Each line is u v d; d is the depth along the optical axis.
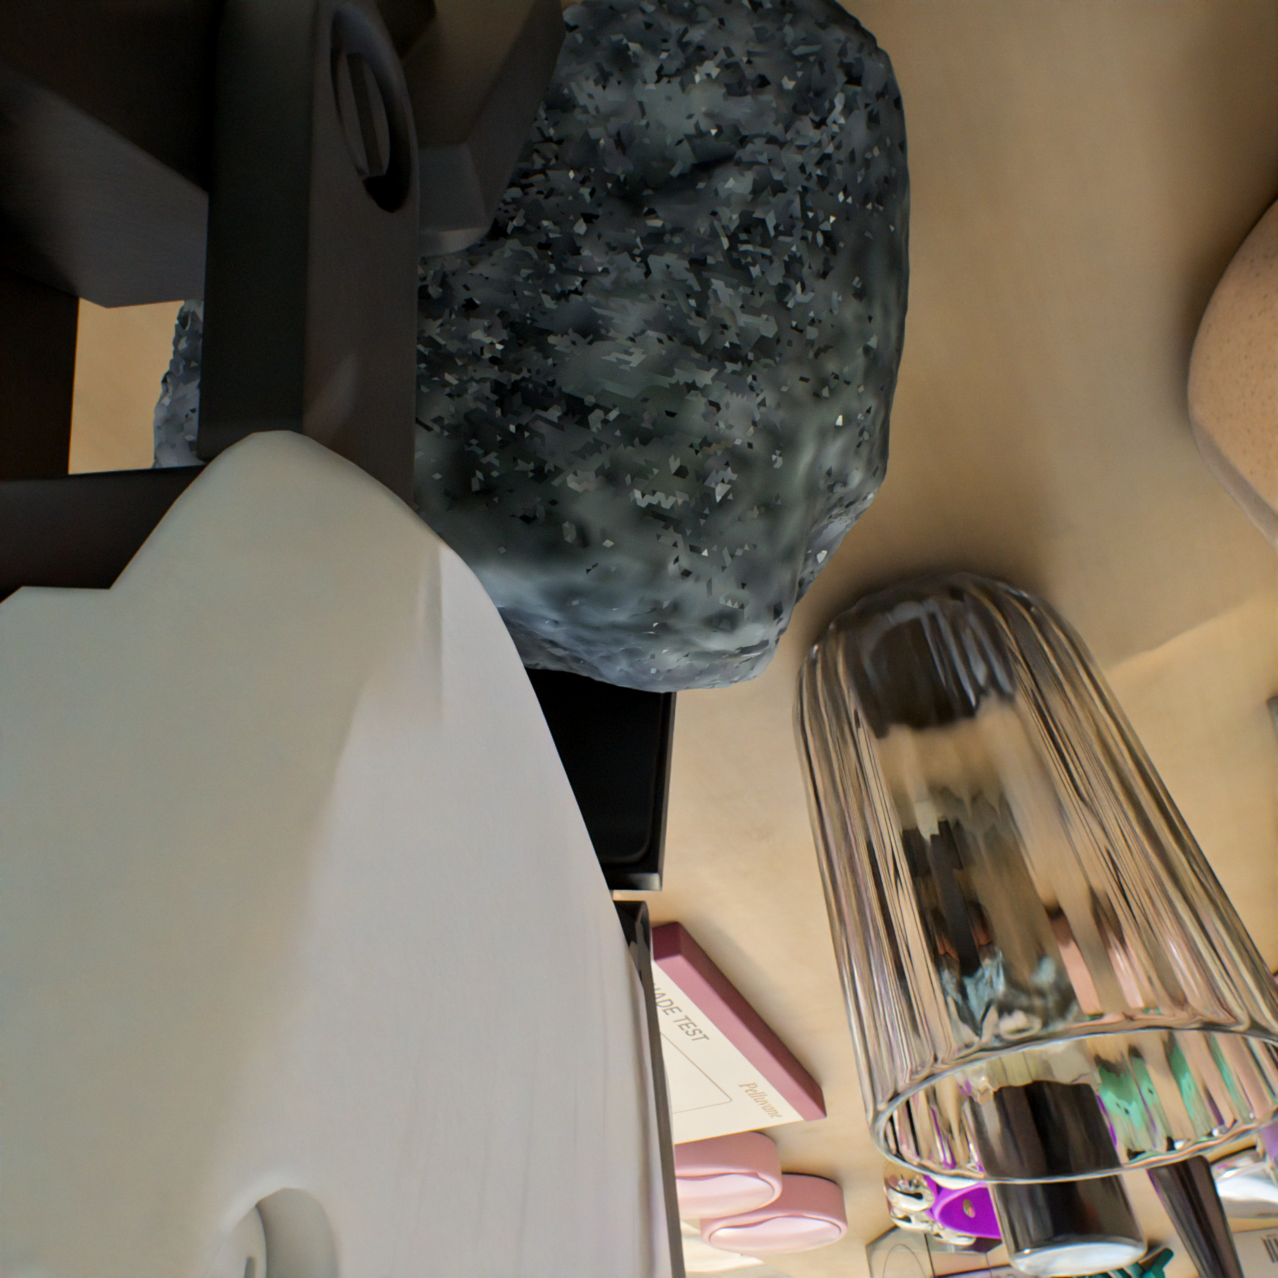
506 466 0.089
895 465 0.180
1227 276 0.147
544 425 0.089
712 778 0.246
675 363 0.089
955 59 0.133
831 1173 0.469
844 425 0.101
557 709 0.139
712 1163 0.406
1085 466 0.181
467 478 0.090
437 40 0.069
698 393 0.089
